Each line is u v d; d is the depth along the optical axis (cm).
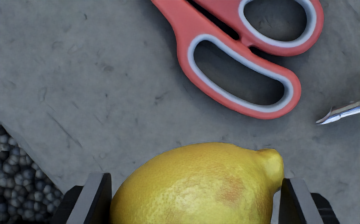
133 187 15.3
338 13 25.8
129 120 26.5
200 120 26.5
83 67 26.1
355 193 27.0
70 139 26.6
